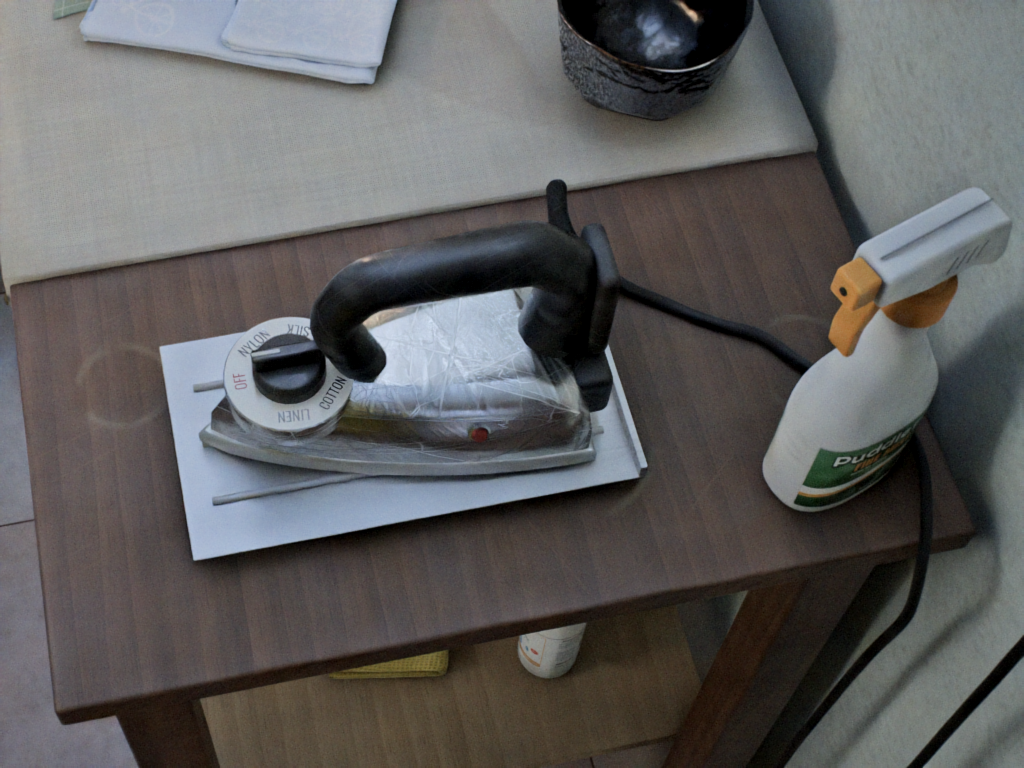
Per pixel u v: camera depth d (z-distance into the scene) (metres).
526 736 1.356
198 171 0.980
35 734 1.626
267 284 0.952
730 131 1.000
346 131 0.996
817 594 0.995
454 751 1.349
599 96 0.969
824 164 1.026
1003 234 0.716
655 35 1.017
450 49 1.031
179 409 0.890
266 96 1.010
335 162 0.984
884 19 0.906
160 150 0.988
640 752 1.621
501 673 1.384
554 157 0.989
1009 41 0.777
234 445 0.863
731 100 1.010
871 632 1.086
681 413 0.910
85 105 1.005
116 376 0.919
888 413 0.801
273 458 0.863
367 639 0.840
